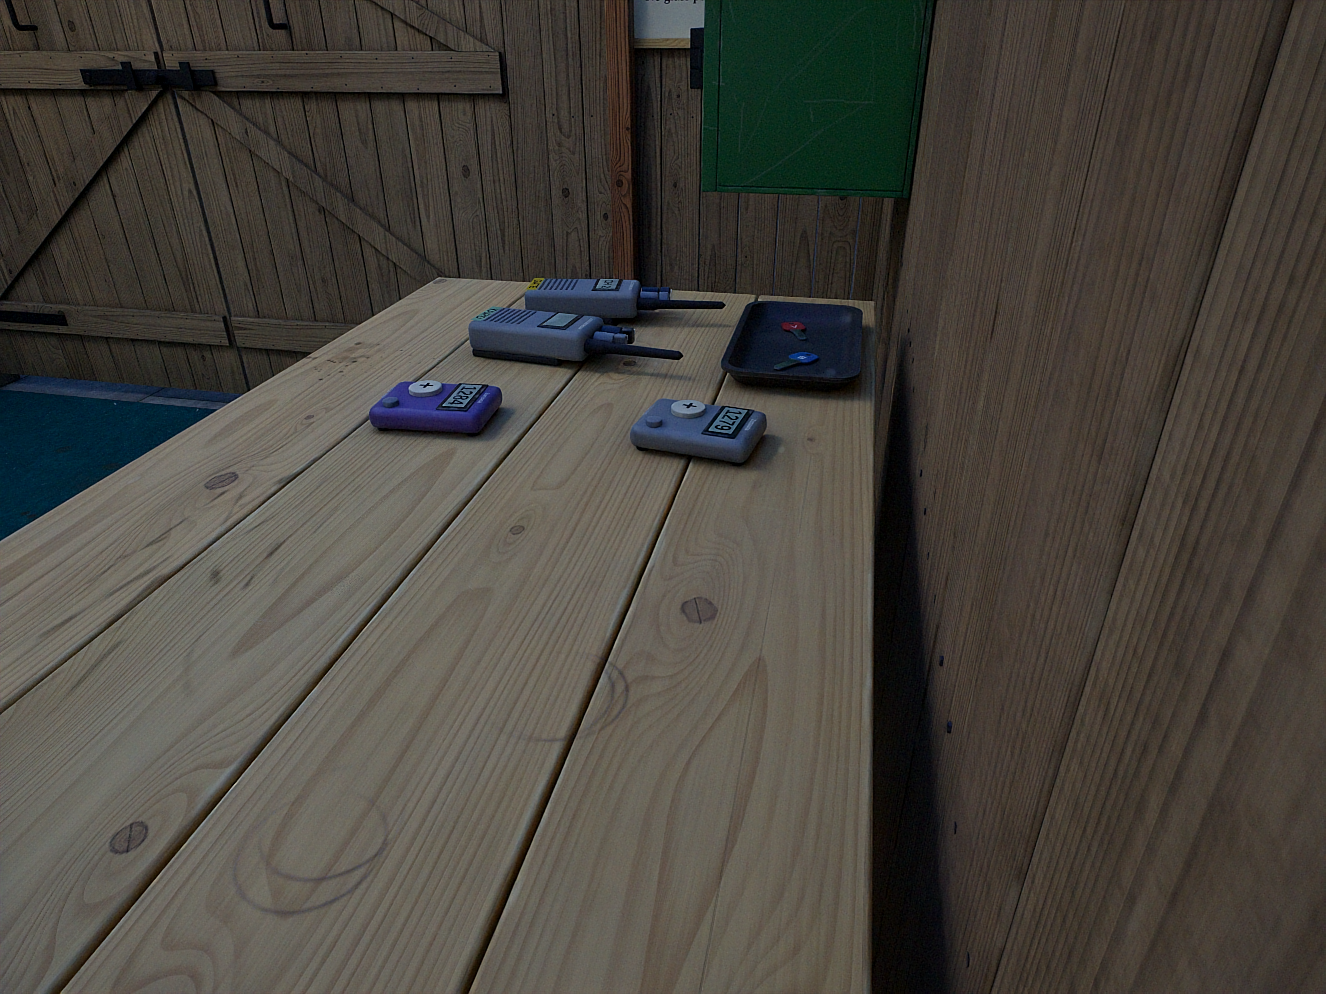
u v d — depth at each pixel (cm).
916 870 44.0
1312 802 10.7
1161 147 18.4
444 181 244.8
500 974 28.8
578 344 76.7
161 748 37.8
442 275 256.9
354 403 71.6
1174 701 15.0
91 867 32.6
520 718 39.3
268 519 55.0
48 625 45.6
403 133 240.8
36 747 37.9
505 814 34.6
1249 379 13.5
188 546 52.4
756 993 28.2
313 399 72.4
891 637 71.2
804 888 31.6
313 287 270.3
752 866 32.4
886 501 94.2
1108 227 21.7
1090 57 25.7
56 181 272.3
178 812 34.8
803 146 105.9
